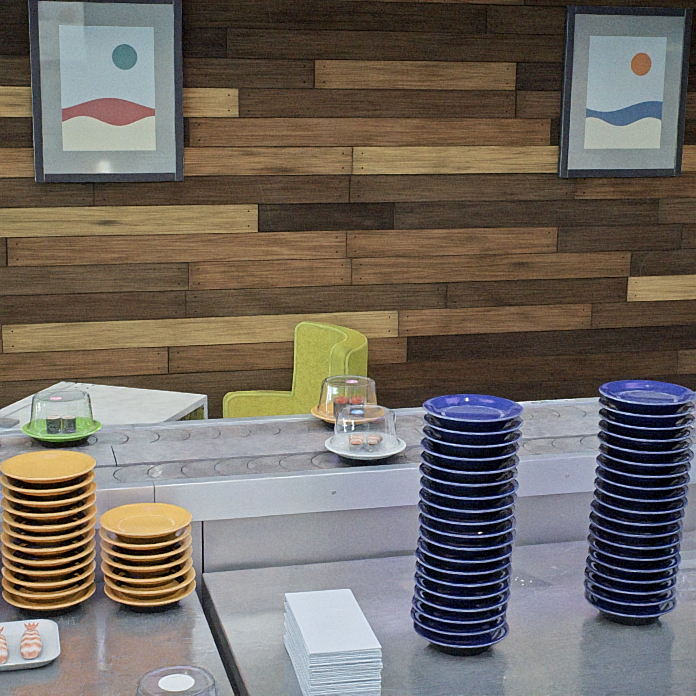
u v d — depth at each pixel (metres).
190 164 4.544
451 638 1.982
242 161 4.589
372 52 4.618
